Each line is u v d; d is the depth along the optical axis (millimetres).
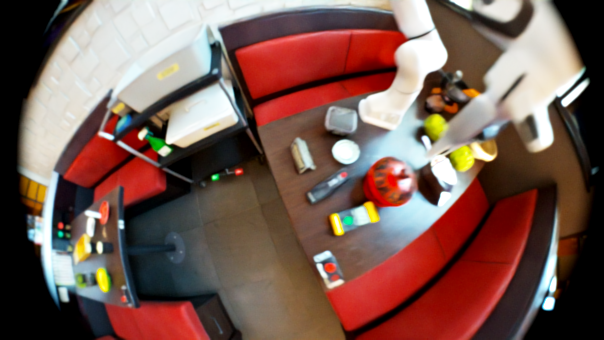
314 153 578
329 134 614
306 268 991
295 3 672
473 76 609
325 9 601
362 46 881
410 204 488
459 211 706
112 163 712
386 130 626
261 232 1107
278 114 1016
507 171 535
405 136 615
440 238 650
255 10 638
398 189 406
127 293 246
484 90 571
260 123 992
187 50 386
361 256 422
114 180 777
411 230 447
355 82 1173
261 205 1202
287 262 1011
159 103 449
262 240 1080
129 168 836
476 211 688
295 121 642
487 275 260
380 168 447
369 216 455
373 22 741
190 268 921
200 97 823
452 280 406
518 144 421
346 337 427
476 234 603
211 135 856
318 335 720
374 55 987
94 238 316
